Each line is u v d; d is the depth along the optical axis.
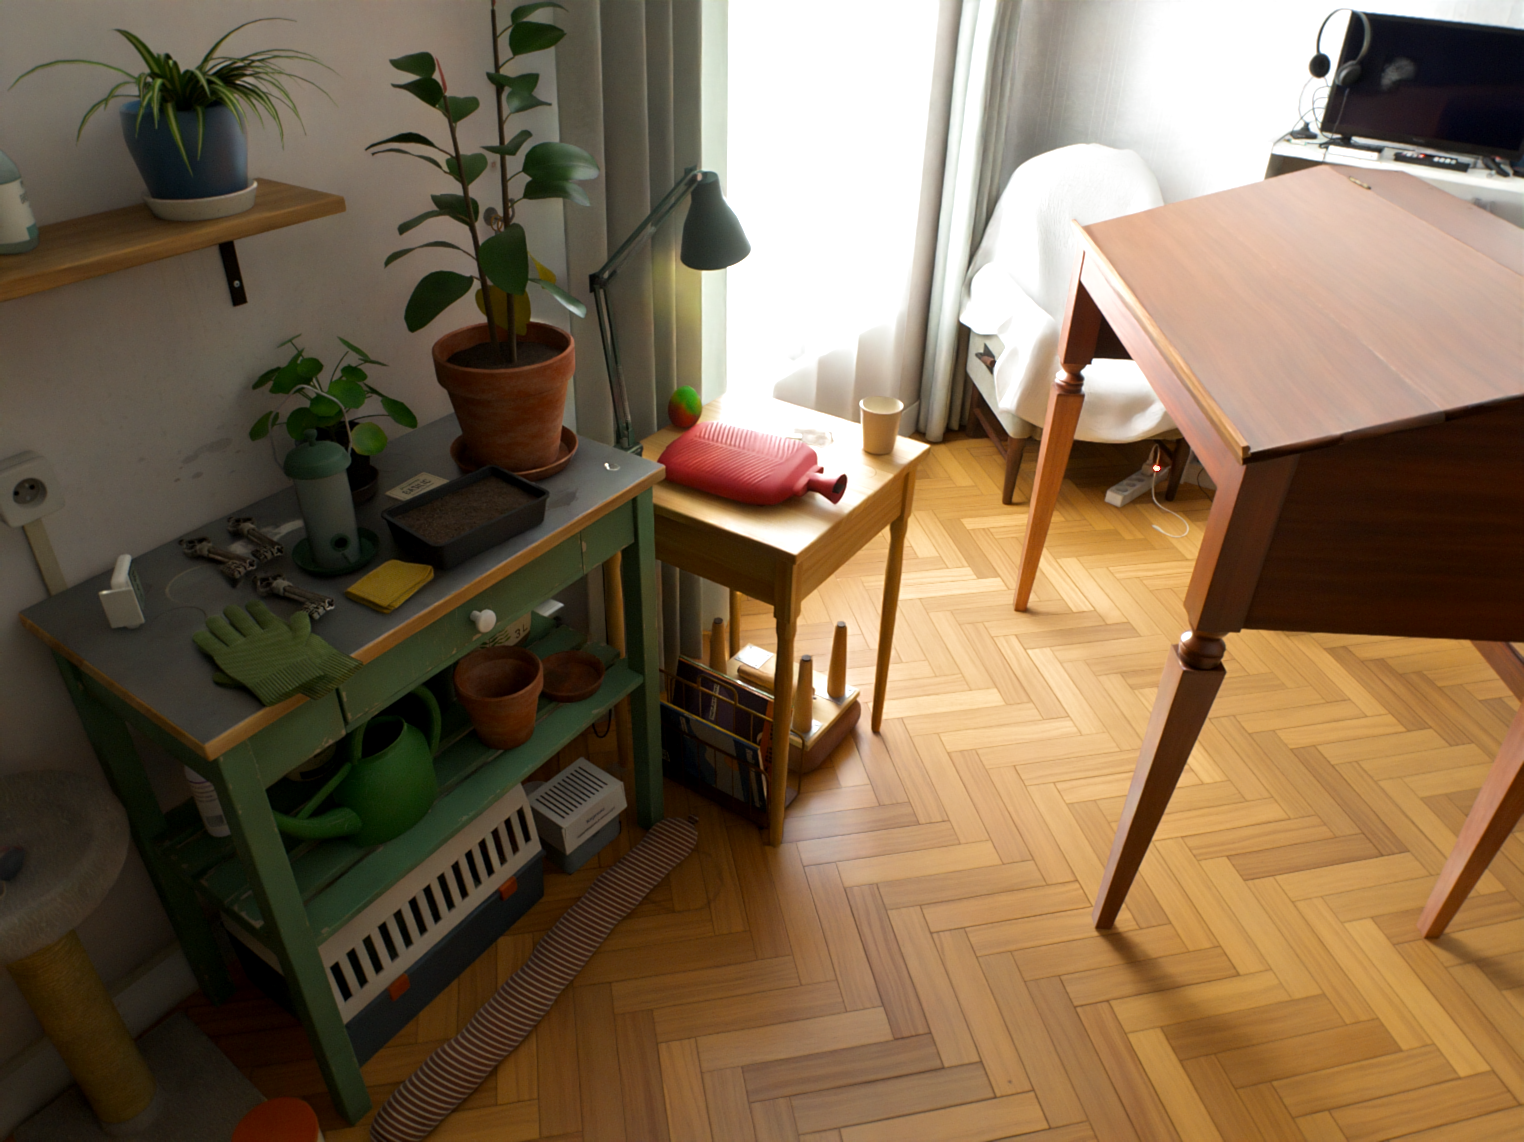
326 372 1.591
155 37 1.226
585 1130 1.563
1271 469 1.355
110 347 1.305
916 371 3.516
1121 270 1.976
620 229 1.834
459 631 1.414
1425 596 1.457
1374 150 2.667
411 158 1.592
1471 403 1.287
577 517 1.518
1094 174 3.124
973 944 1.864
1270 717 2.403
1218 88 3.075
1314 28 2.870
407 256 1.646
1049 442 2.460
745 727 2.121
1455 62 2.562
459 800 1.587
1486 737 2.355
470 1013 1.723
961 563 2.929
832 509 1.755
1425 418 1.295
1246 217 2.022
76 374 1.280
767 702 2.076
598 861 2.005
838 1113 1.596
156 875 1.537
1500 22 2.628
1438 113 2.630
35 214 1.181
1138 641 2.640
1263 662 2.578
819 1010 1.746
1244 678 2.523
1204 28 3.024
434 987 1.727
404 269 1.650
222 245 1.381
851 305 2.797
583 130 1.663
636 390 1.998
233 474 1.513
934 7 2.811
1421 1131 1.575
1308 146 2.810
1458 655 2.618
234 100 1.118
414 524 1.420
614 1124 1.572
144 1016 1.663
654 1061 1.661
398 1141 1.496
